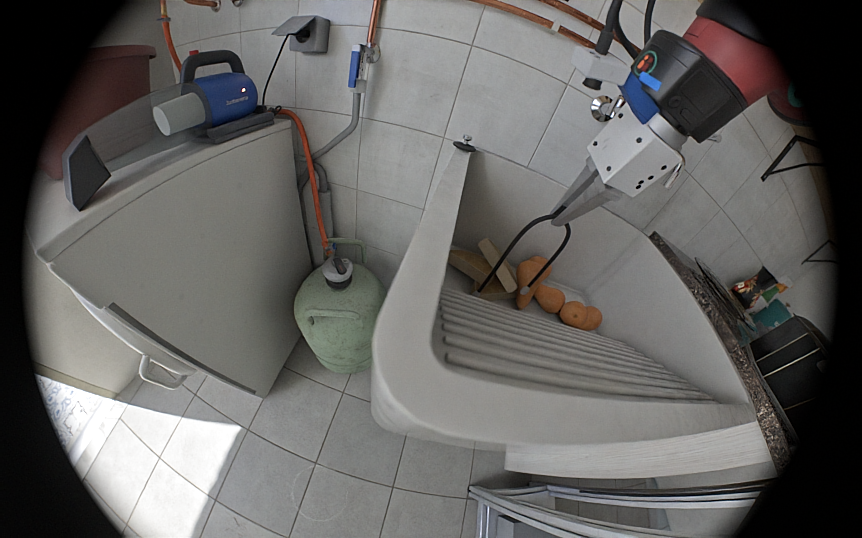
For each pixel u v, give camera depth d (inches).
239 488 15.68
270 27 10.47
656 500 8.66
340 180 21.53
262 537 12.47
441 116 15.45
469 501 22.35
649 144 4.96
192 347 12.07
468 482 24.44
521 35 9.83
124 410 13.49
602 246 18.90
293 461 21.00
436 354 5.90
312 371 30.88
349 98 15.28
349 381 31.64
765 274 9.73
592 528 7.17
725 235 13.49
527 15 8.40
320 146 18.96
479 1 8.41
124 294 6.25
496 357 6.78
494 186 17.74
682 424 3.43
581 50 3.94
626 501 10.96
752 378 5.13
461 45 11.23
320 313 16.74
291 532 14.29
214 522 11.16
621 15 6.59
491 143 16.19
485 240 19.22
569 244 19.85
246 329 19.28
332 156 19.62
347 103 15.62
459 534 18.62
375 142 18.00
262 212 17.58
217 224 12.73
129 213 5.85
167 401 18.23
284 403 26.07
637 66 3.71
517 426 3.16
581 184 9.29
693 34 2.06
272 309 23.78
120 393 14.43
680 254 15.13
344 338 20.36
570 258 20.97
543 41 9.72
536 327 12.38
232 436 19.92
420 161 18.65
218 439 18.74
